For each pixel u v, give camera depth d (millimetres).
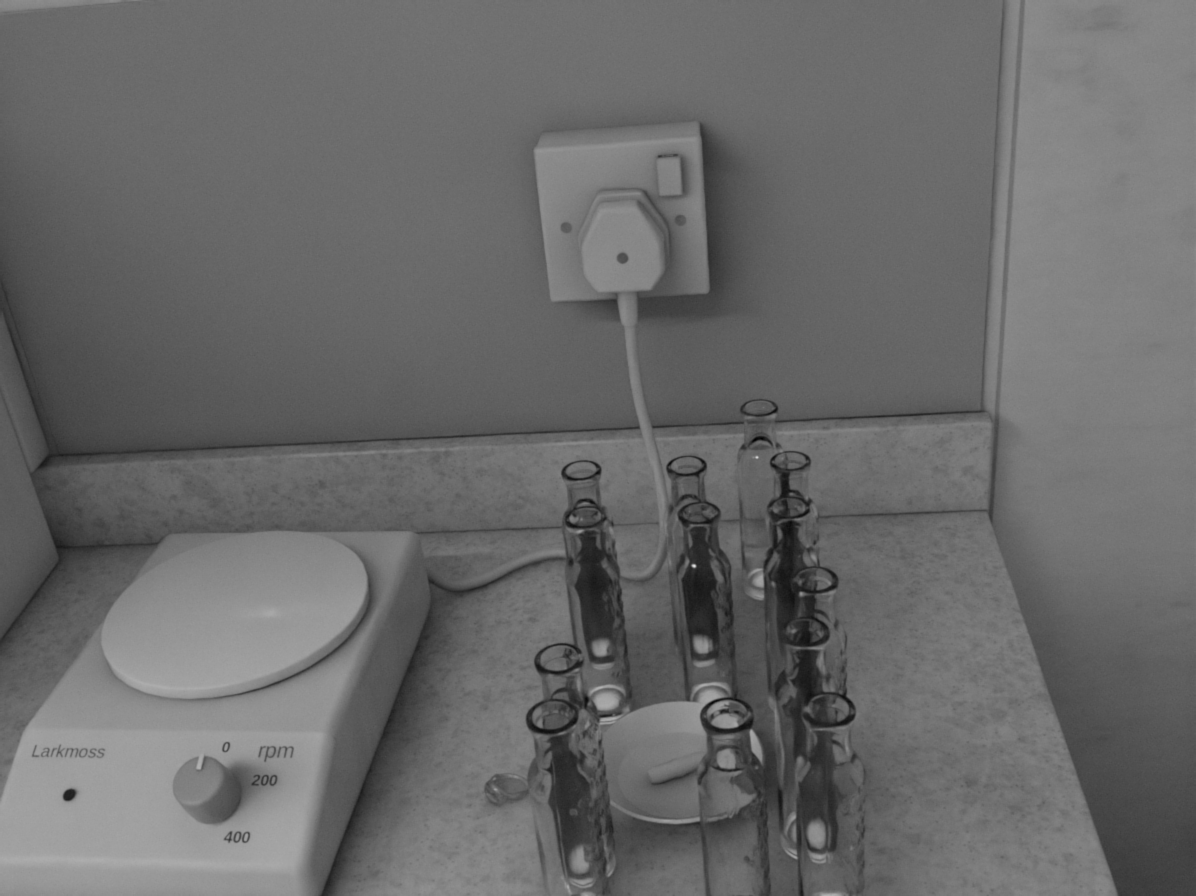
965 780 602
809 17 668
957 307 740
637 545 792
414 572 712
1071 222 716
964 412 777
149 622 657
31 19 696
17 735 691
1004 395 770
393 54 692
